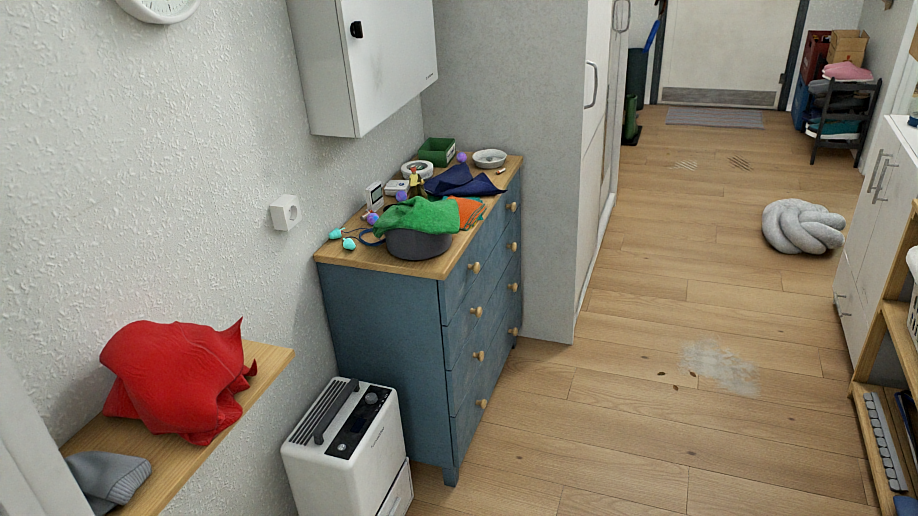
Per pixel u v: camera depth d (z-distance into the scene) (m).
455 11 2.098
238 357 1.133
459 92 2.240
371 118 1.653
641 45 5.060
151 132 1.165
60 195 1.009
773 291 2.898
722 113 4.957
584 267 2.804
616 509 1.959
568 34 2.015
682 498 1.980
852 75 3.786
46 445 0.685
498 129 2.263
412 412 1.932
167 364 1.046
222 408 1.101
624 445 2.174
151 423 1.051
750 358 2.517
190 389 1.044
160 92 1.173
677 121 4.859
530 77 2.128
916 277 1.790
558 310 2.583
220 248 1.385
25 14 0.921
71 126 1.012
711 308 2.813
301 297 1.720
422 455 2.024
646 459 2.117
